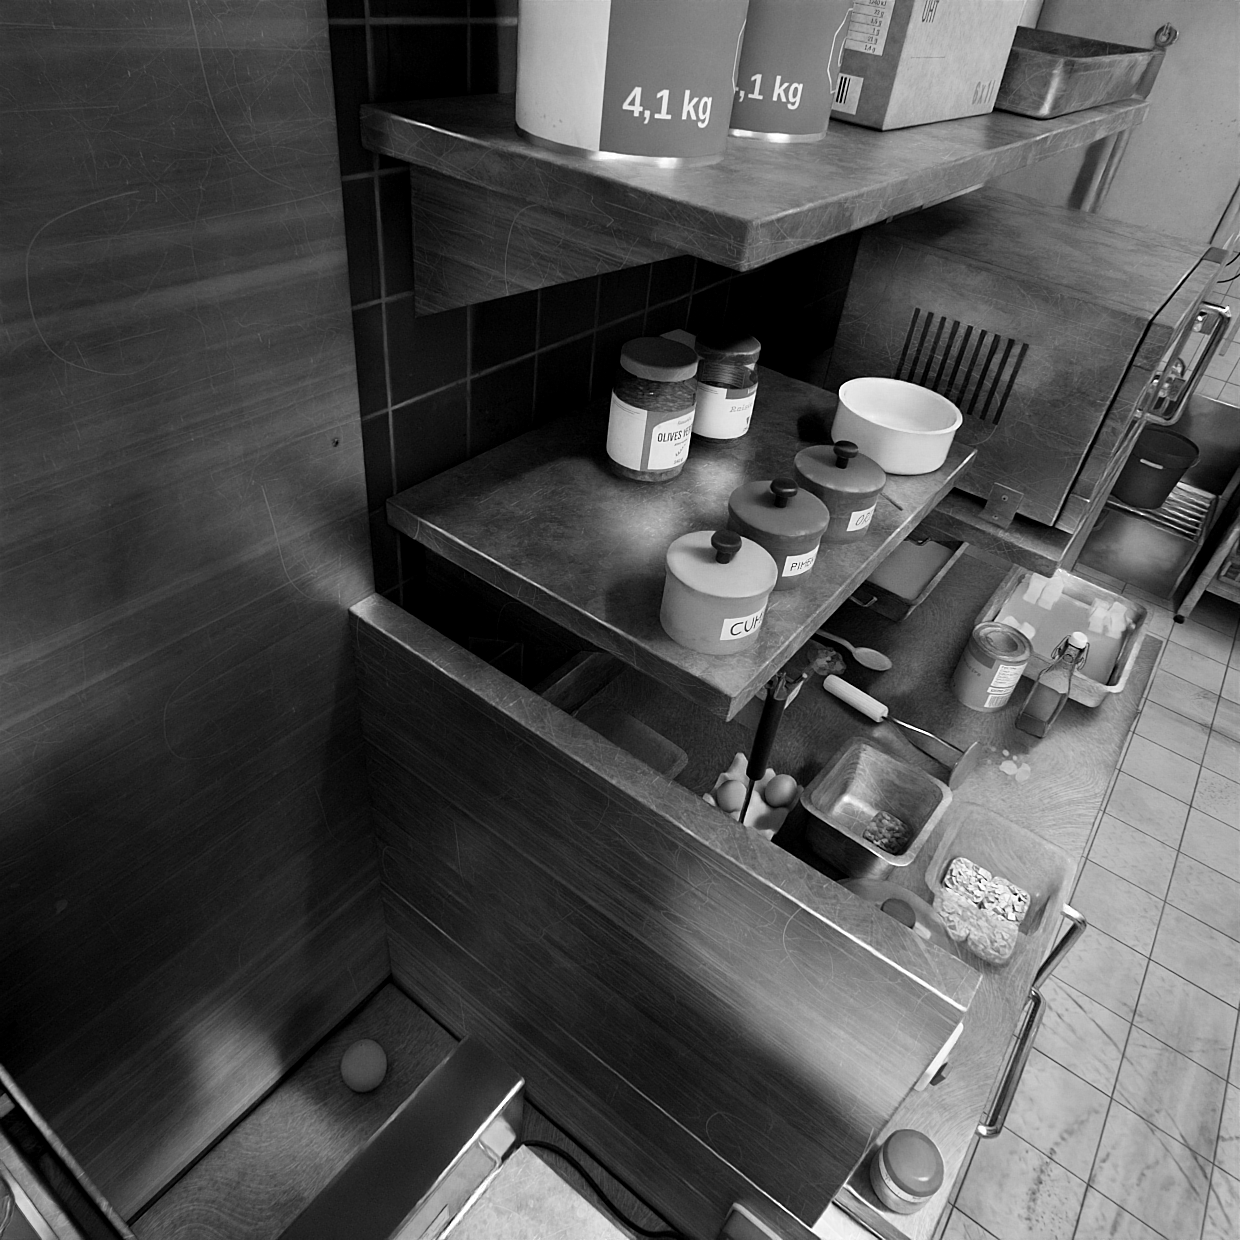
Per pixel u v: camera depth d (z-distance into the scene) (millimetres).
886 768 1250
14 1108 778
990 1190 1732
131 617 675
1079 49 1344
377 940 1225
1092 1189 1754
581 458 953
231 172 585
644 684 1448
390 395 800
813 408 1122
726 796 1225
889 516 933
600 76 549
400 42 647
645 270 1039
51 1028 796
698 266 1131
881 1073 702
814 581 824
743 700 714
